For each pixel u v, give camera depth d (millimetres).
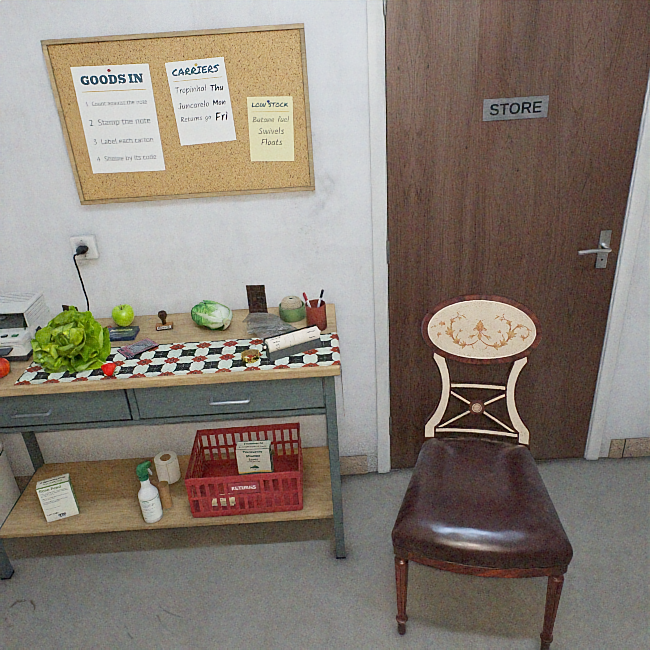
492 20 1890
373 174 2082
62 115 1962
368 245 2213
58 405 1921
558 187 2136
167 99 1954
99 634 2038
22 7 1840
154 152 2027
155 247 2196
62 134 2010
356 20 1879
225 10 1857
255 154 2038
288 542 2352
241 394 1919
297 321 2171
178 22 1869
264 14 1865
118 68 1907
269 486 2368
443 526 1720
